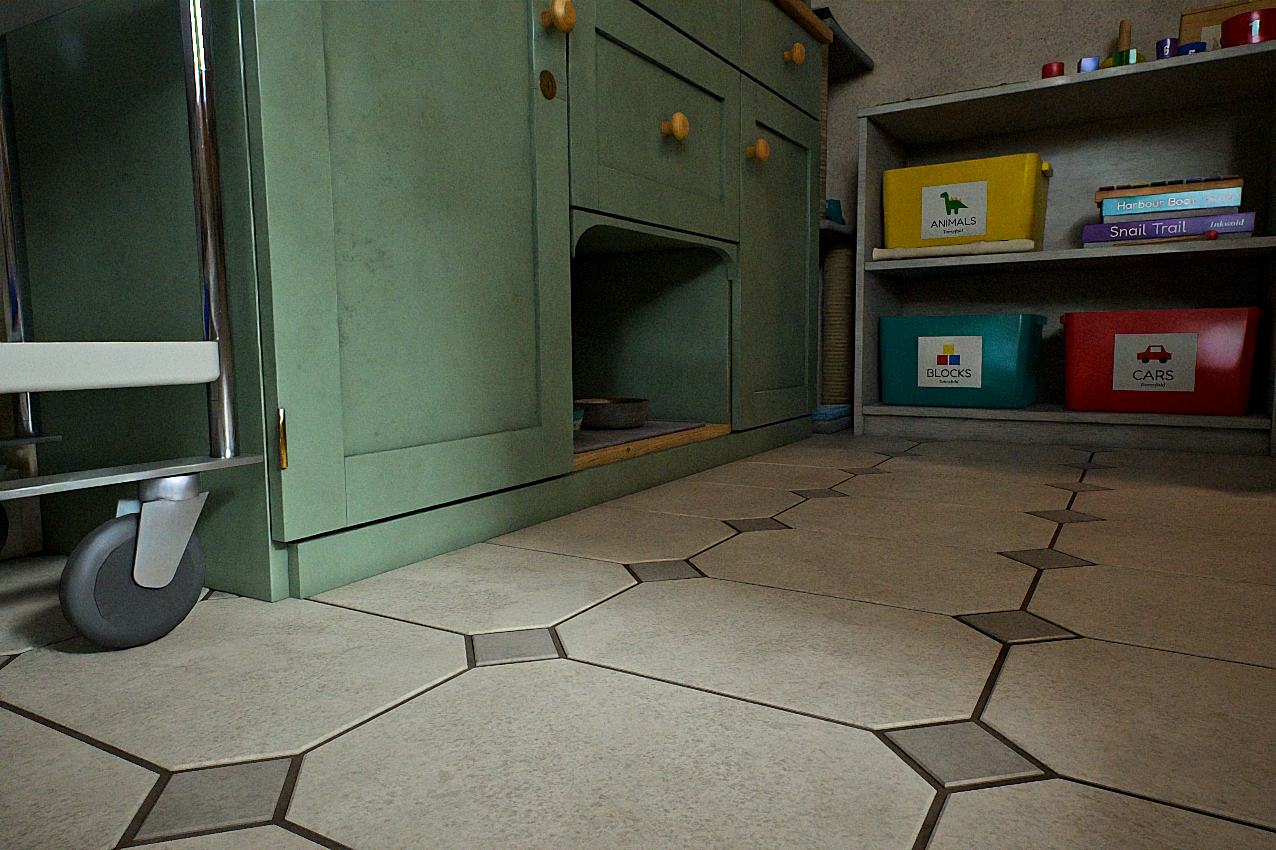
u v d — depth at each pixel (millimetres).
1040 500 1147
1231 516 1043
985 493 1200
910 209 1836
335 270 752
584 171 1075
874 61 2163
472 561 860
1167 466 1429
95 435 859
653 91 1231
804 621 669
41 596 767
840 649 609
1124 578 783
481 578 798
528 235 995
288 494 719
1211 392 1590
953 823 395
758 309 1599
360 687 553
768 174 1614
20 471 915
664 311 1576
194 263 748
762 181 1590
